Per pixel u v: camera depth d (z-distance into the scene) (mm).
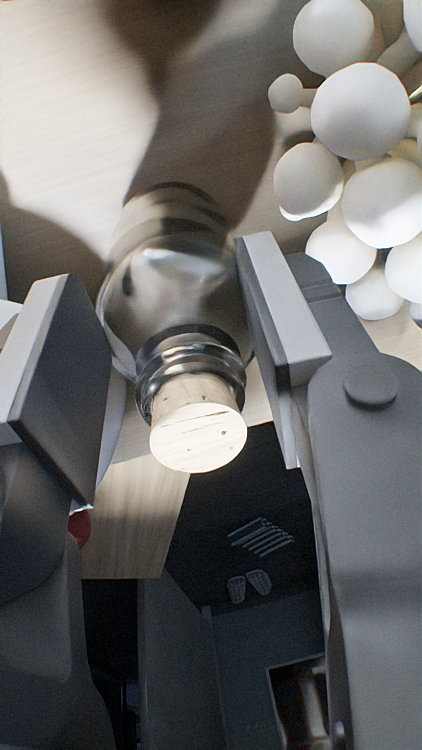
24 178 123
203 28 107
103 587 2002
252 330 71
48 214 131
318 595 2244
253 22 108
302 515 1875
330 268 97
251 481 1666
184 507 1694
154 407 62
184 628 1730
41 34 101
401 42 77
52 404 53
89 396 67
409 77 90
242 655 2066
